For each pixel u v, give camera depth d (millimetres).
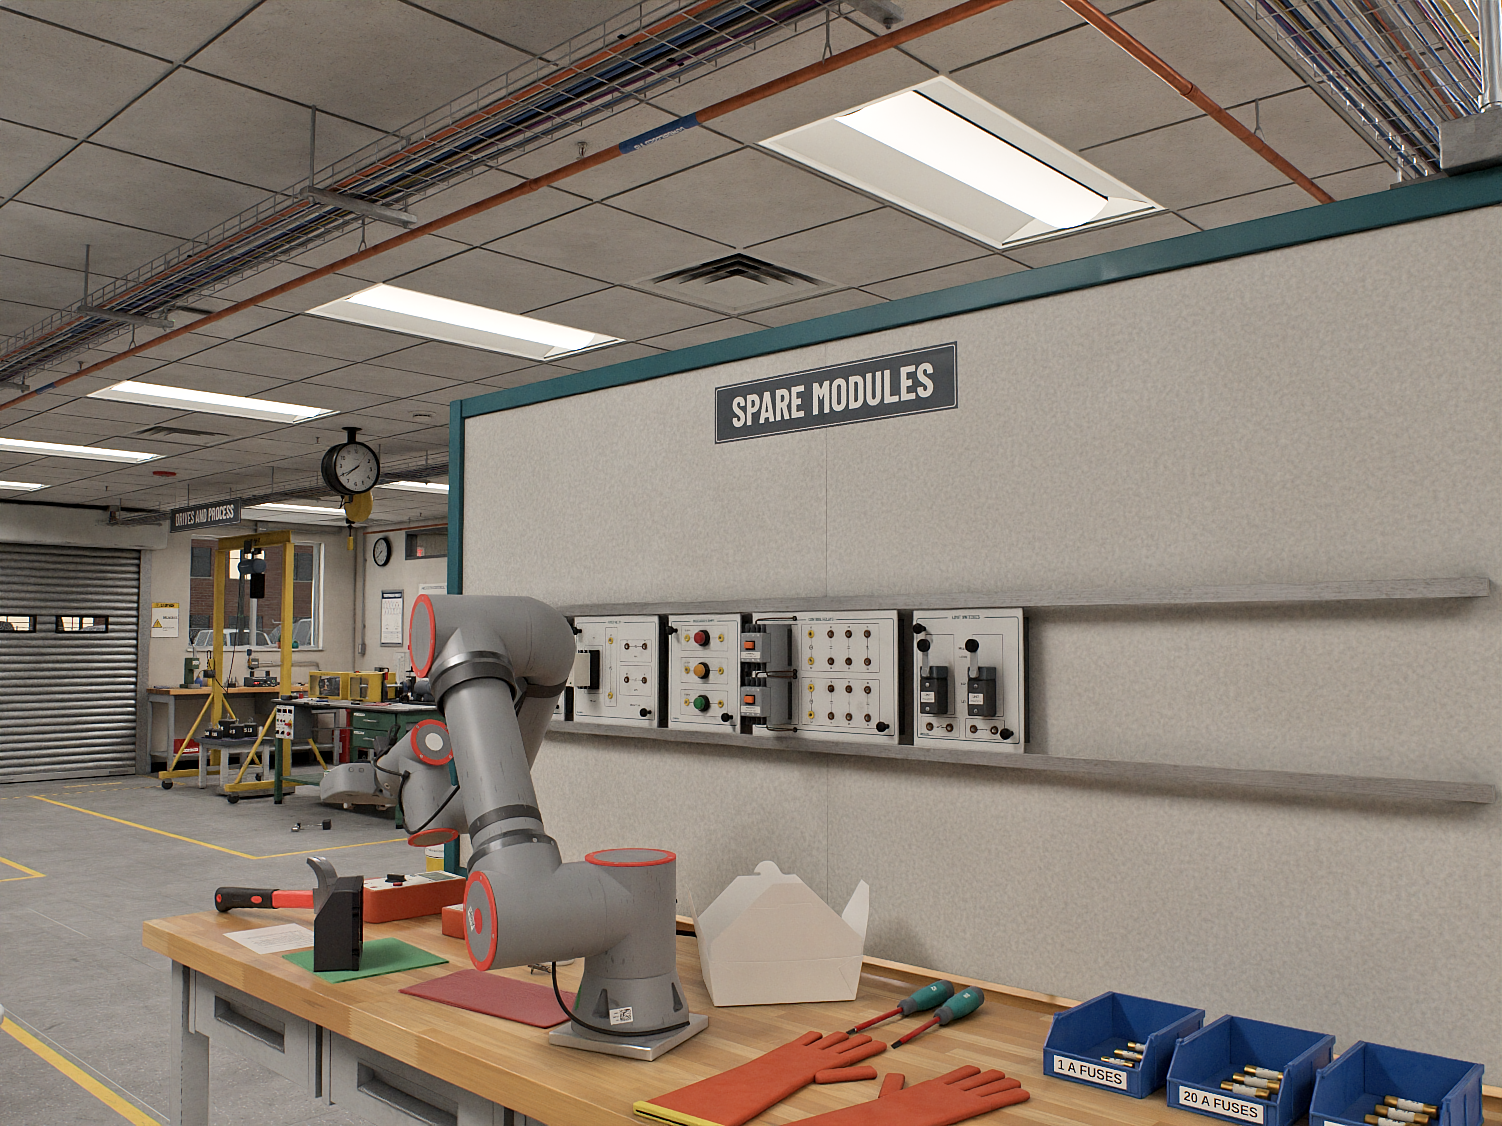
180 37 2598
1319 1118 1205
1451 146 1337
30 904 6209
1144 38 2614
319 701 9746
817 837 1951
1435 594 1330
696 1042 1531
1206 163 3308
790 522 2018
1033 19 2538
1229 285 1537
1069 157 3372
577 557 2386
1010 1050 1498
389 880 2243
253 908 2279
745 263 4625
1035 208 3701
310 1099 3606
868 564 1906
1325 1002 1422
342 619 14026
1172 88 2853
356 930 1841
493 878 1451
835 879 1923
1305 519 1463
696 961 1920
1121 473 1626
